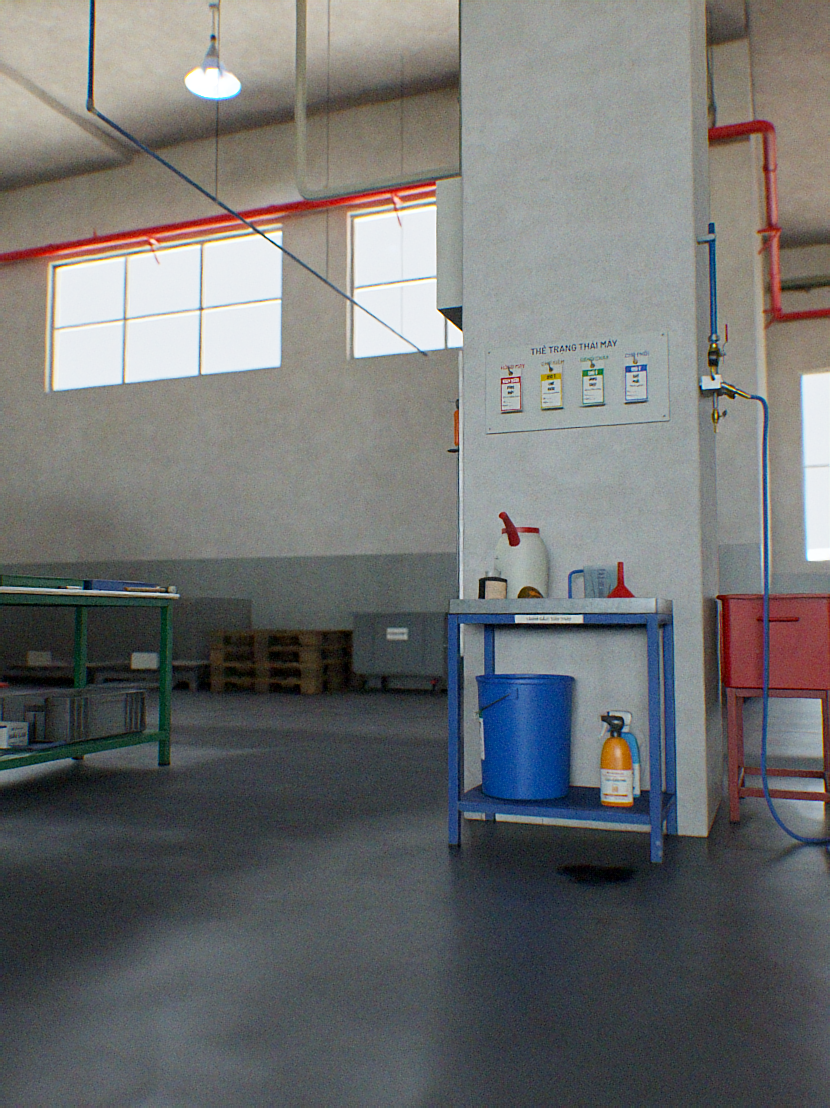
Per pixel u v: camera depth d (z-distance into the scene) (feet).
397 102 33.182
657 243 10.408
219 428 34.896
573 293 10.708
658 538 10.190
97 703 13.736
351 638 31.644
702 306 11.058
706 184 12.266
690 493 10.103
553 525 10.610
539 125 10.988
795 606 10.393
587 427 10.548
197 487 35.065
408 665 28.812
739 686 10.545
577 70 10.869
